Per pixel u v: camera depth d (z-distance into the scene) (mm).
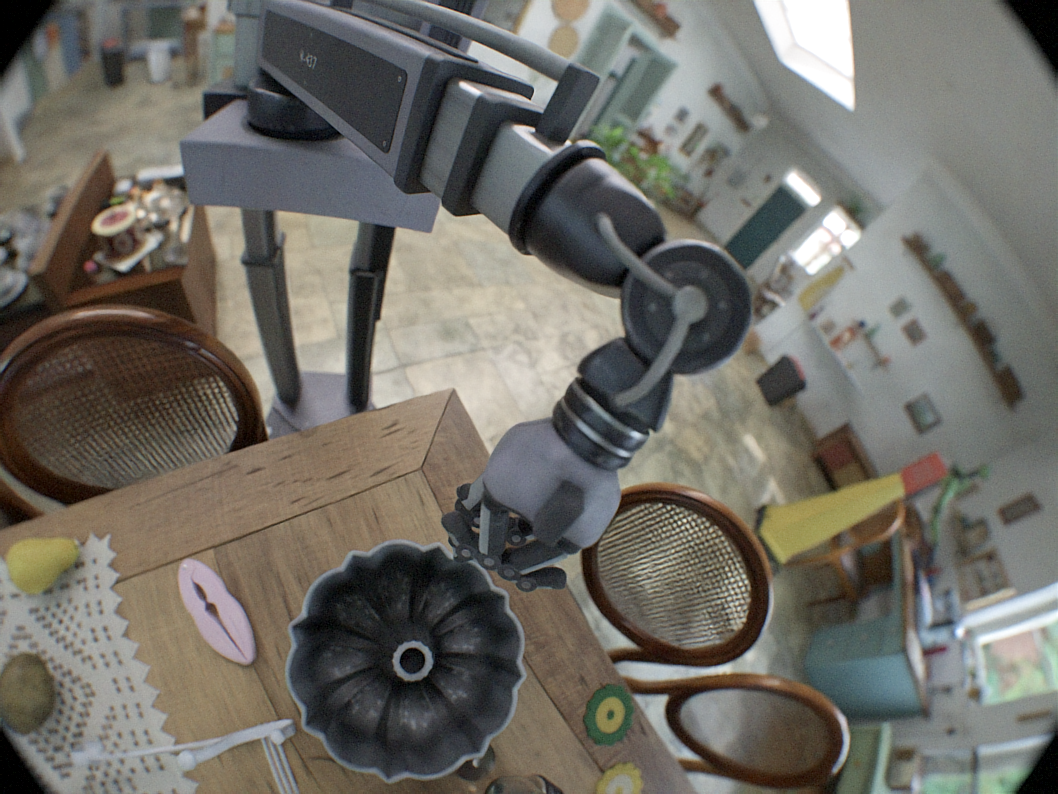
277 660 280
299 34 182
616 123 3933
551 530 175
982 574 1213
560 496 174
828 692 1398
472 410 1536
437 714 317
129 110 1368
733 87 4117
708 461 2168
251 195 307
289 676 223
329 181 333
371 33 150
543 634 442
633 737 394
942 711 787
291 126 278
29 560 129
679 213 6654
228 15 1028
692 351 152
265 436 514
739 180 6109
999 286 1511
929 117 1266
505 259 2317
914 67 994
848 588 1610
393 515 445
